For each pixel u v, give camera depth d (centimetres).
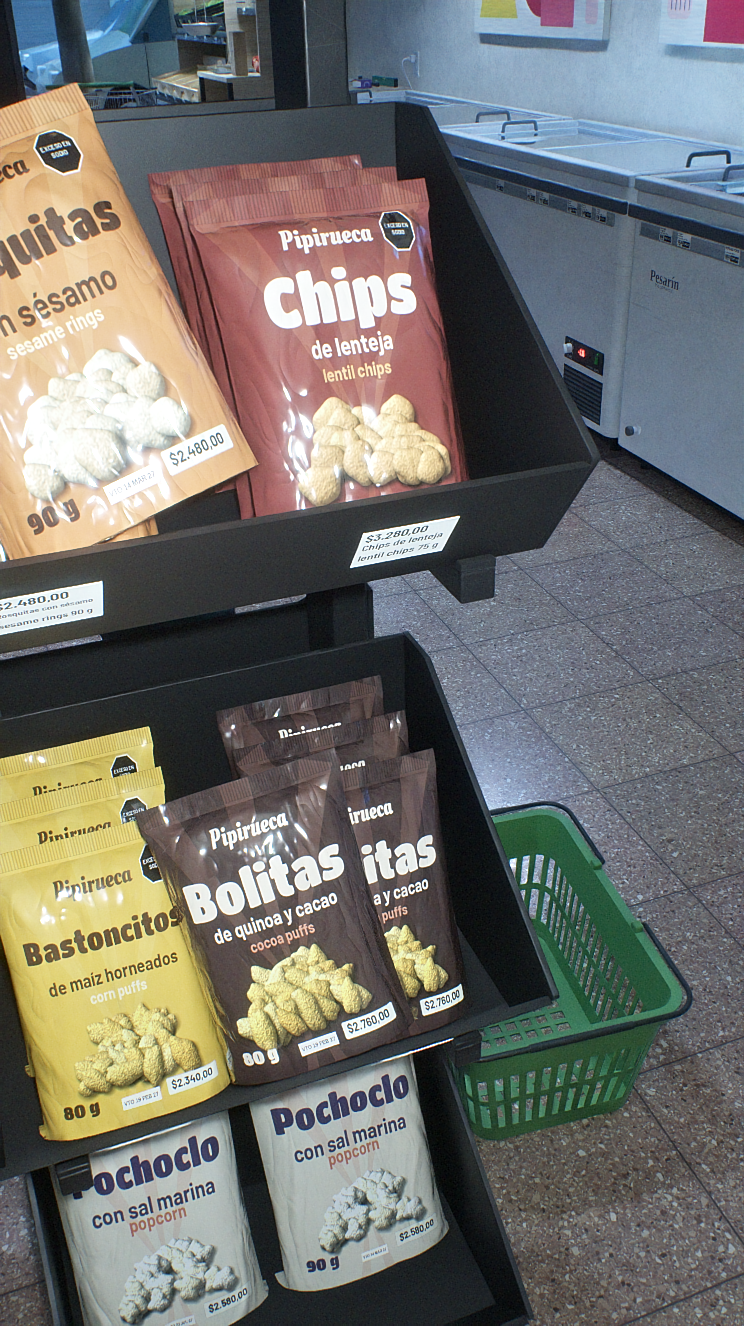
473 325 76.1
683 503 350.1
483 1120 163.3
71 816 88.9
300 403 66.9
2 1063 92.5
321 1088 116.1
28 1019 83.1
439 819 92.8
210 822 82.4
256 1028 82.5
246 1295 114.1
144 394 58.6
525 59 517.0
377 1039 83.7
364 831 88.9
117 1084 83.7
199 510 79.9
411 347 68.9
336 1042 83.0
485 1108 165.1
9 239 56.2
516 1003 94.4
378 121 80.7
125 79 1221.6
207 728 99.3
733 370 311.7
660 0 419.8
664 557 318.4
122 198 59.5
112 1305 109.6
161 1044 84.5
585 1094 166.6
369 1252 116.7
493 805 225.8
